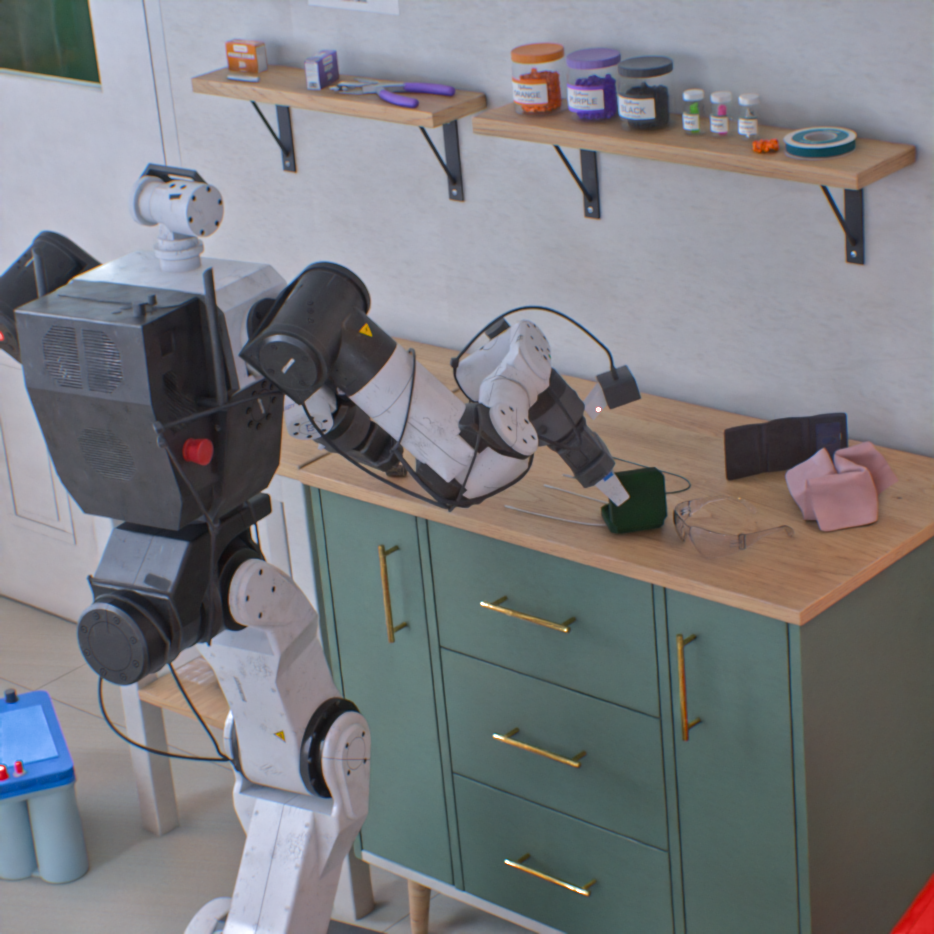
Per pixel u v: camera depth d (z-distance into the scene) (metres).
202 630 3.203
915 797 3.558
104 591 3.164
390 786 3.923
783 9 3.537
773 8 3.548
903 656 3.448
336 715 3.467
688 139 3.592
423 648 3.749
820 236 3.635
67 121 4.724
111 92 4.606
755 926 3.479
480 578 3.607
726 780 3.415
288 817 3.509
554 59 3.746
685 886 3.547
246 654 3.352
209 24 4.359
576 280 3.990
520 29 3.881
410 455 3.793
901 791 3.523
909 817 3.556
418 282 4.236
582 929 3.733
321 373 2.965
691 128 3.594
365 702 3.890
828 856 3.403
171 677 4.390
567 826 3.672
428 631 3.732
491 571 3.586
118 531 3.188
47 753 4.332
